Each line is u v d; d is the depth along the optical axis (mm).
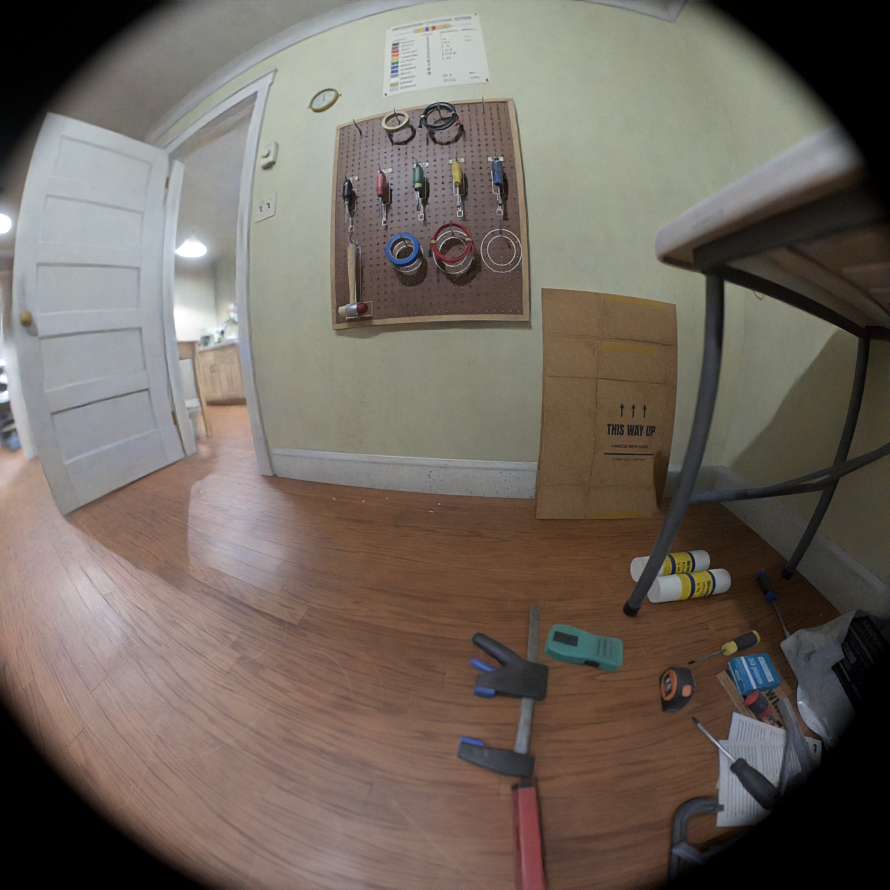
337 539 748
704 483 796
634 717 231
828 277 113
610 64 364
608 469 763
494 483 959
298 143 686
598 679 317
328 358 948
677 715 202
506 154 606
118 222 632
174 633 349
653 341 697
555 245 699
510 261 726
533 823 109
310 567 627
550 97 497
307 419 1042
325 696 315
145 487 942
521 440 911
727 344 646
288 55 490
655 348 692
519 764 199
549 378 772
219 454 1416
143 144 525
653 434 722
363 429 1007
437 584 589
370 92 578
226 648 360
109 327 768
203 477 1101
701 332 664
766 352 518
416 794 176
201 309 3187
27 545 327
